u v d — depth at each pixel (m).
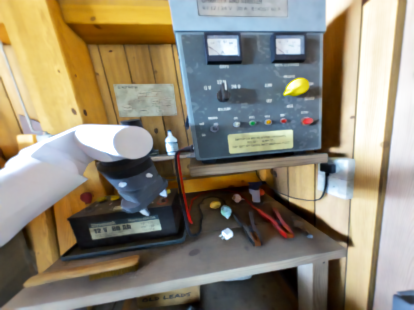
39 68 0.553
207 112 0.276
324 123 0.424
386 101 0.281
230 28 0.252
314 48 0.279
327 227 0.472
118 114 0.797
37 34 0.533
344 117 0.367
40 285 0.325
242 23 0.253
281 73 0.280
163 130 0.841
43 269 0.665
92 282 0.322
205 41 0.243
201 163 0.329
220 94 0.265
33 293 0.308
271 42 0.263
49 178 0.127
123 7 0.603
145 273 0.334
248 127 0.291
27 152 0.145
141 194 0.252
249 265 0.333
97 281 0.324
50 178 0.128
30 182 0.119
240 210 0.596
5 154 0.763
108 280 0.324
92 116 0.667
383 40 0.272
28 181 0.118
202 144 0.285
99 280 0.326
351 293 0.420
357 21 0.310
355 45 0.320
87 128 0.180
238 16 0.250
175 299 0.572
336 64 0.365
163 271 0.336
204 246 0.406
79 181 0.153
